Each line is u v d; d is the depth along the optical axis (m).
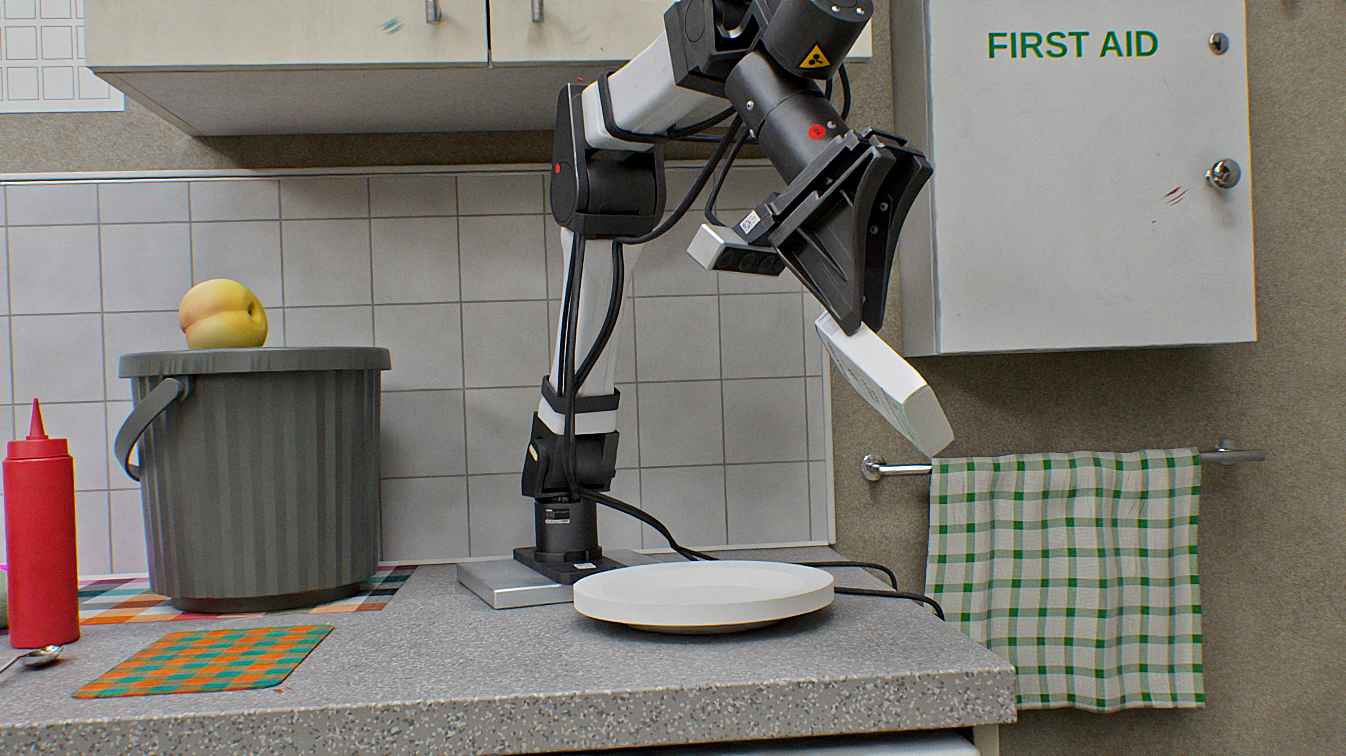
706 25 0.863
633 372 1.415
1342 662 1.500
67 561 1.015
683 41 0.915
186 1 1.089
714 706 0.807
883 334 1.450
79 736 0.772
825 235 0.819
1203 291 1.327
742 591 1.060
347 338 1.387
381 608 1.121
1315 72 1.496
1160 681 1.395
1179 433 1.482
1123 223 1.319
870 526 1.449
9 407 1.356
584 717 0.799
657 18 1.125
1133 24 1.320
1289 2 1.493
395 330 1.392
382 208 1.391
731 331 1.425
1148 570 1.396
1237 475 1.488
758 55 0.850
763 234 0.863
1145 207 1.321
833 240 0.816
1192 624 1.402
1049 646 1.388
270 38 1.095
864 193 0.788
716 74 0.886
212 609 1.123
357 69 1.121
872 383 0.796
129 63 1.084
